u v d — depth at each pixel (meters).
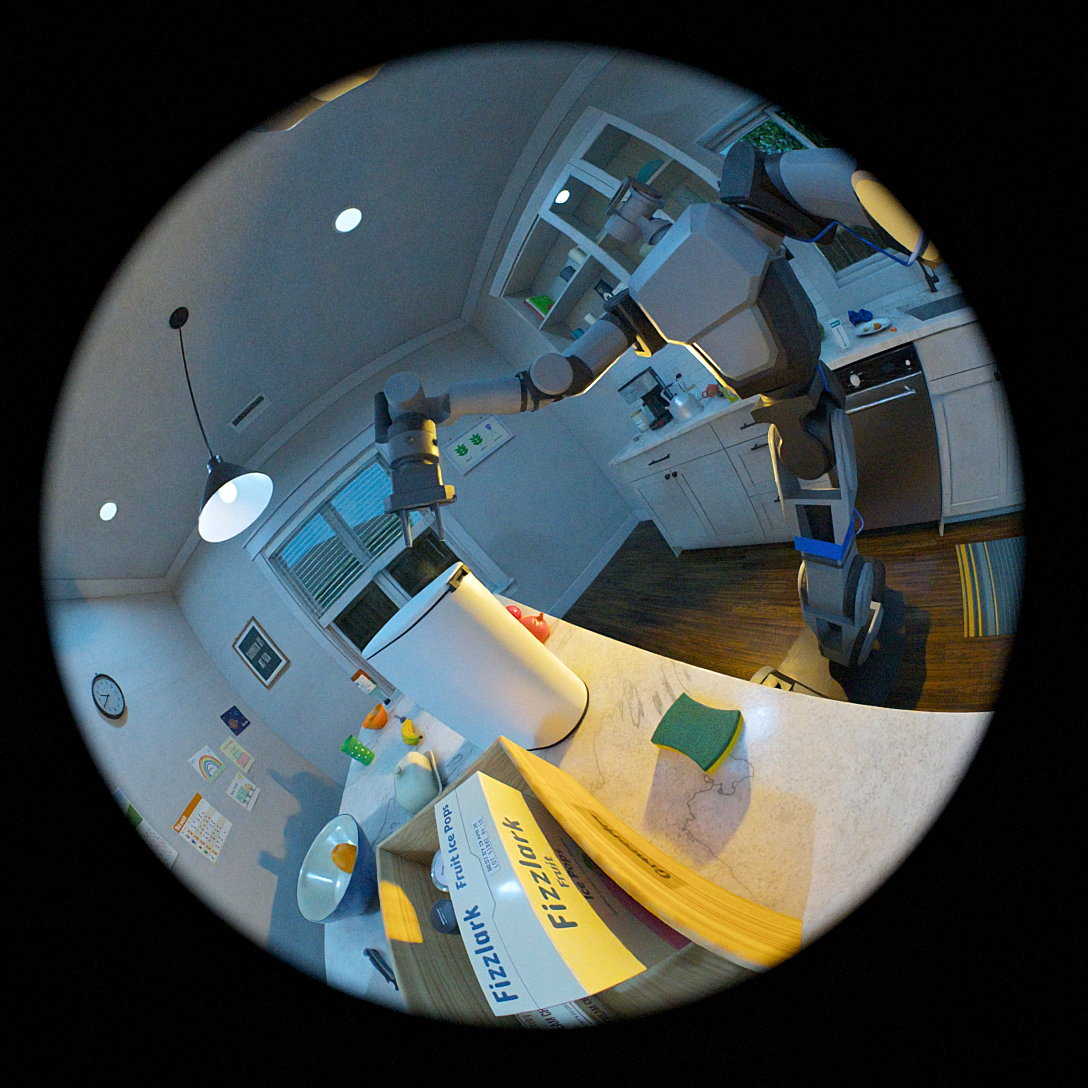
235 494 0.510
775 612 1.026
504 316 2.191
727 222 0.145
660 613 1.707
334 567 1.970
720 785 0.161
